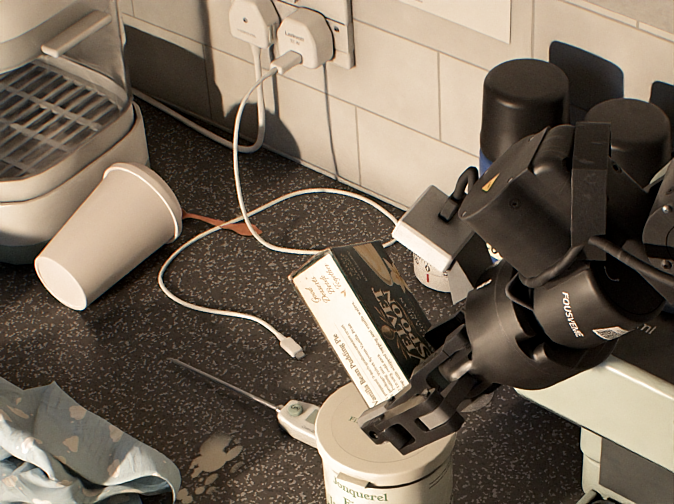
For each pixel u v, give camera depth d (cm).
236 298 155.2
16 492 131.1
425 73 149.4
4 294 156.4
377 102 155.9
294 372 148.6
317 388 147.2
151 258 159.3
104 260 151.2
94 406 146.2
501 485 139.5
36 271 153.4
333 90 158.6
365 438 125.3
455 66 146.5
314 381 147.8
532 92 131.3
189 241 160.2
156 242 155.3
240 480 140.2
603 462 133.2
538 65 133.9
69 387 147.8
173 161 169.4
